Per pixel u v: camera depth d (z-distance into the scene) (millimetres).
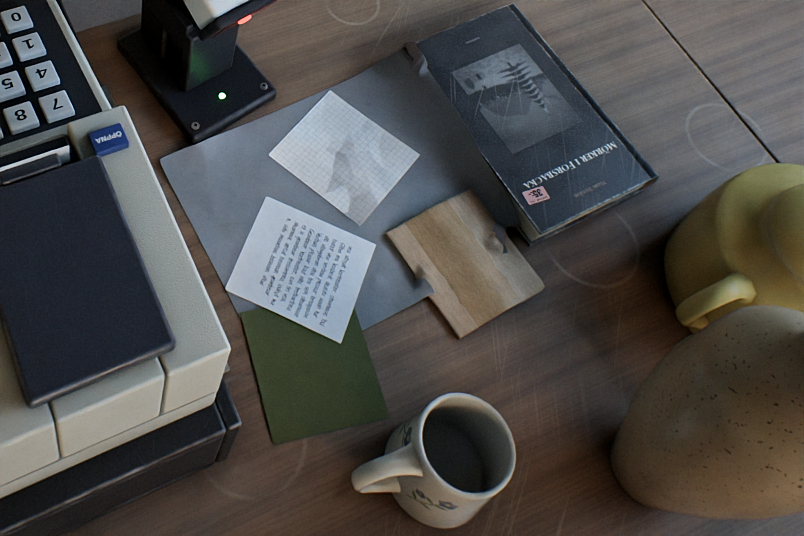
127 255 630
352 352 847
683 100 1020
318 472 793
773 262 810
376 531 774
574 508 797
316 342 848
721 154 989
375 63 1014
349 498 785
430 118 963
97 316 608
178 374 609
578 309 887
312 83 994
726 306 826
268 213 910
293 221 908
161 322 609
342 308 866
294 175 934
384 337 857
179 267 642
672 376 684
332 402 823
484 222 919
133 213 659
